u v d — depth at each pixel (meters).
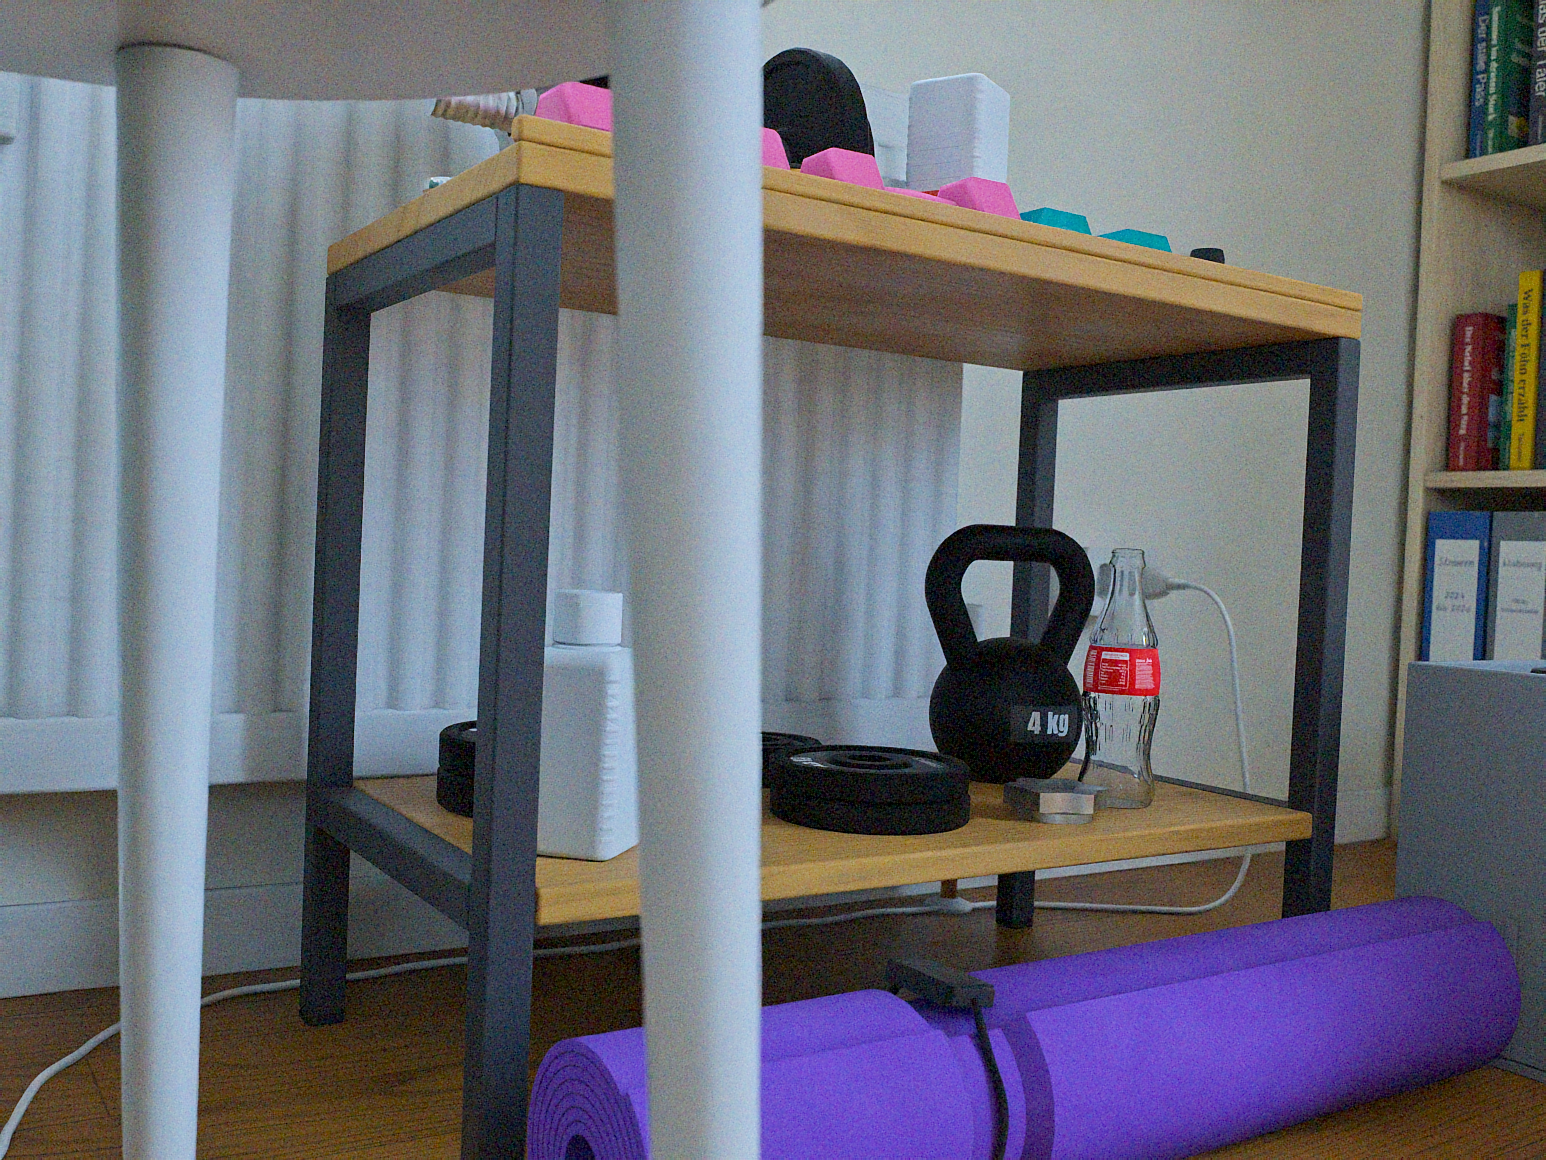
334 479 0.908
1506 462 1.661
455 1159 0.731
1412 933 0.867
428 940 1.091
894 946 1.167
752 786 0.359
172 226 0.487
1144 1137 0.699
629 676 0.751
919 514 1.218
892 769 0.878
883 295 0.904
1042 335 1.036
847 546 1.179
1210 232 1.540
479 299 1.001
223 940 1.010
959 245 0.793
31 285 0.851
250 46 0.481
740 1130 0.357
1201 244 1.533
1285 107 1.598
